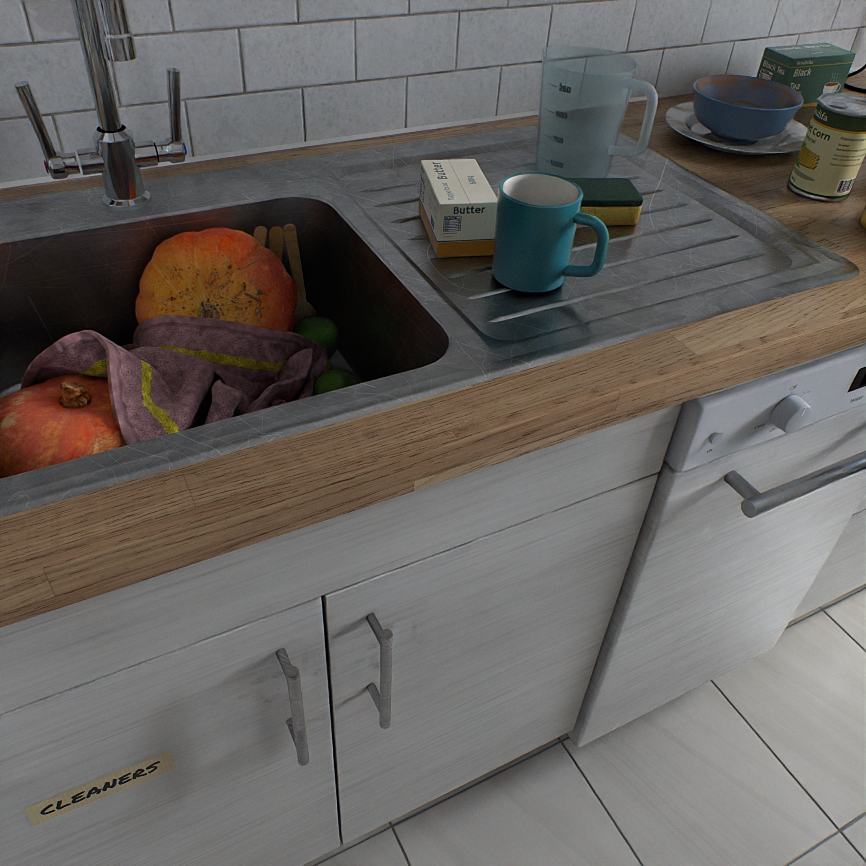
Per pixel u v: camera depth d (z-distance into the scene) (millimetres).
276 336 853
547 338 716
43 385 745
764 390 821
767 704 1457
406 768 1031
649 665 1178
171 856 880
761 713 1442
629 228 911
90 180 930
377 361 889
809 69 1223
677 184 1006
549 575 889
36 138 892
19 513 528
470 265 826
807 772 1360
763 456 925
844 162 951
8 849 727
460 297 776
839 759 1381
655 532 917
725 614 1196
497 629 910
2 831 706
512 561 832
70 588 512
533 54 1120
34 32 830
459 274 807
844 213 962
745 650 1353
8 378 885
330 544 672
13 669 589
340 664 798
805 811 1309
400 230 879
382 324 853
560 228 737
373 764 977
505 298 778
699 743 1392
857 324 782
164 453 575
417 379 659
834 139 938
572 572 910
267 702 778
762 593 1215
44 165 913
